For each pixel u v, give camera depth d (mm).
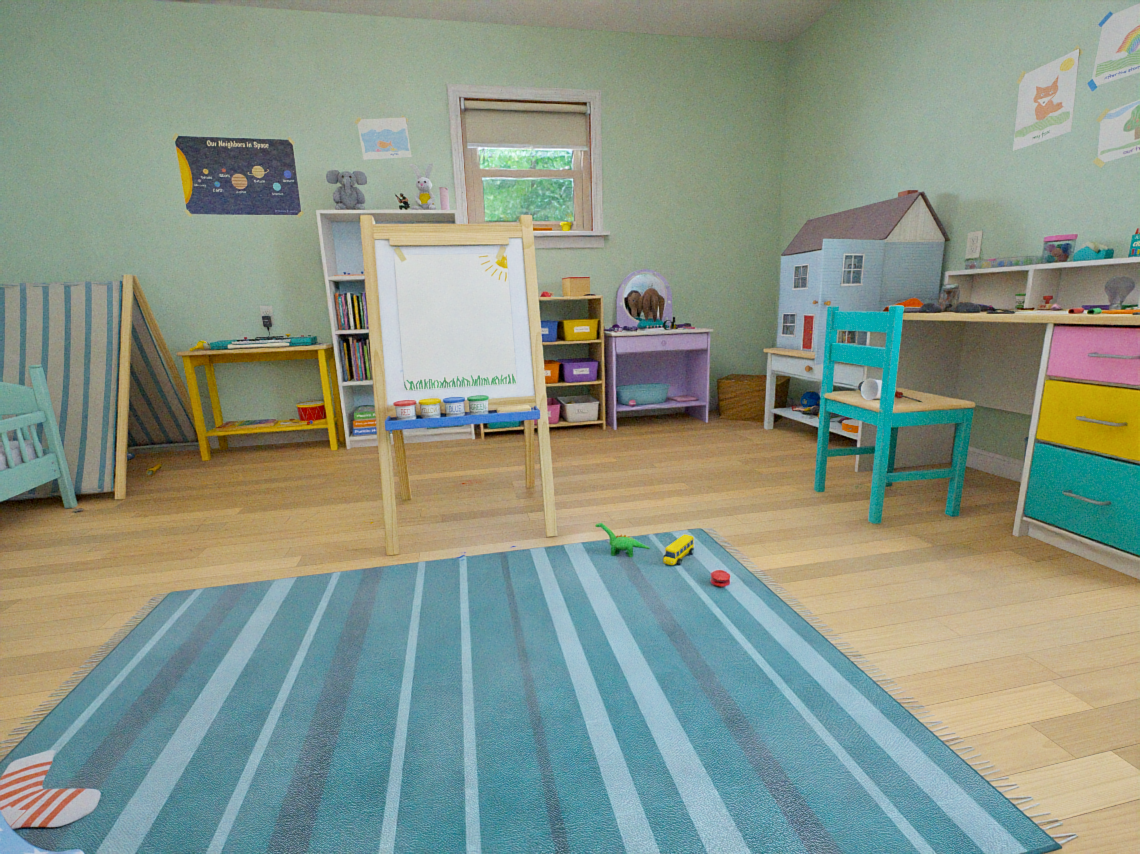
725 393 3645
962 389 2473
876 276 2451
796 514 2028
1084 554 1626
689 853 791
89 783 946
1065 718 1022
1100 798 859
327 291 3025
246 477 2734
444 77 3194
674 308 3788
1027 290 2043
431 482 2553
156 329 2843
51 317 2561
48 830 861
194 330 3213
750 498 2207
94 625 1447
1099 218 1941
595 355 3544
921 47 2595
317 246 3250
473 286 1865
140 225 3046
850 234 2686
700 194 3653
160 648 1328
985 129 2322
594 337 3376
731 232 3754
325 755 989
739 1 3044
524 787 909
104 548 1937
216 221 3116
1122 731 987
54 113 2861
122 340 2579
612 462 2776
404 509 2217
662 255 3690
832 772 917
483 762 962
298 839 832
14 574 1759
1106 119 1898
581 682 1157
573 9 3068
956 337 2440
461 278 1858
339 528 2044
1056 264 1939
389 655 1270
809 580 1552
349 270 3290
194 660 1277
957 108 2439
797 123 3535
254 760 983
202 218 3099
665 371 3831
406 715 1080
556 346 3676
